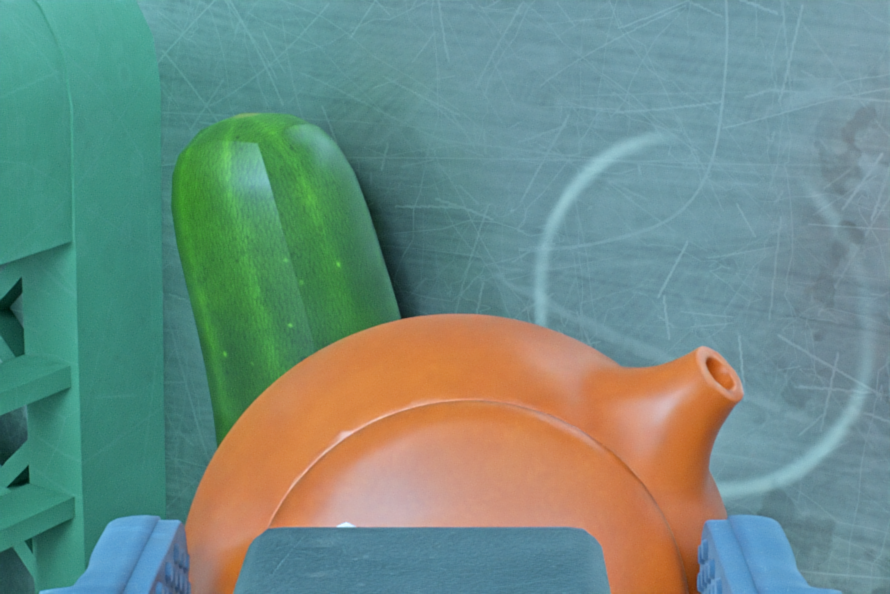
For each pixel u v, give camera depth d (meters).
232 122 0.424
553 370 0.306
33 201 0.443
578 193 0.420
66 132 0.448
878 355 0.392
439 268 0.442
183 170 0.423
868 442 0.398
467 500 0.287
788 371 0.403
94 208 0.459
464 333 0.312
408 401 0.298
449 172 0.435
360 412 0.299
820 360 0.399
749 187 0.399
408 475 0.288
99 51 0.454
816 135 0.389
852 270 0.391
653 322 0.417
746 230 0.401
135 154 0.468
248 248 0.415
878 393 0.394
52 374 0.460
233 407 0.426
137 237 0.474
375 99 0.441
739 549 0.281
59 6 0.450
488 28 0.422
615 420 0.301
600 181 0.416
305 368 0.316
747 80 0.394
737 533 0.286
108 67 0.457
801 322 0.400
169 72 0.469
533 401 0.299
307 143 0.422
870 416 0.396
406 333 0.314
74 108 0.448
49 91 0.442
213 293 0.422
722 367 0.306
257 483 0.301
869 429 0.397
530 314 0.432
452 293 0.442
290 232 0.415
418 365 0.304
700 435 0.302
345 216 0.423
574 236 0.422
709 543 0.290
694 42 0.398
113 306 0.471
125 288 0.474
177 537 0.292
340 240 0.421
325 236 0.418
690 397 0.300
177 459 0.496
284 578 0.171
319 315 0.418
